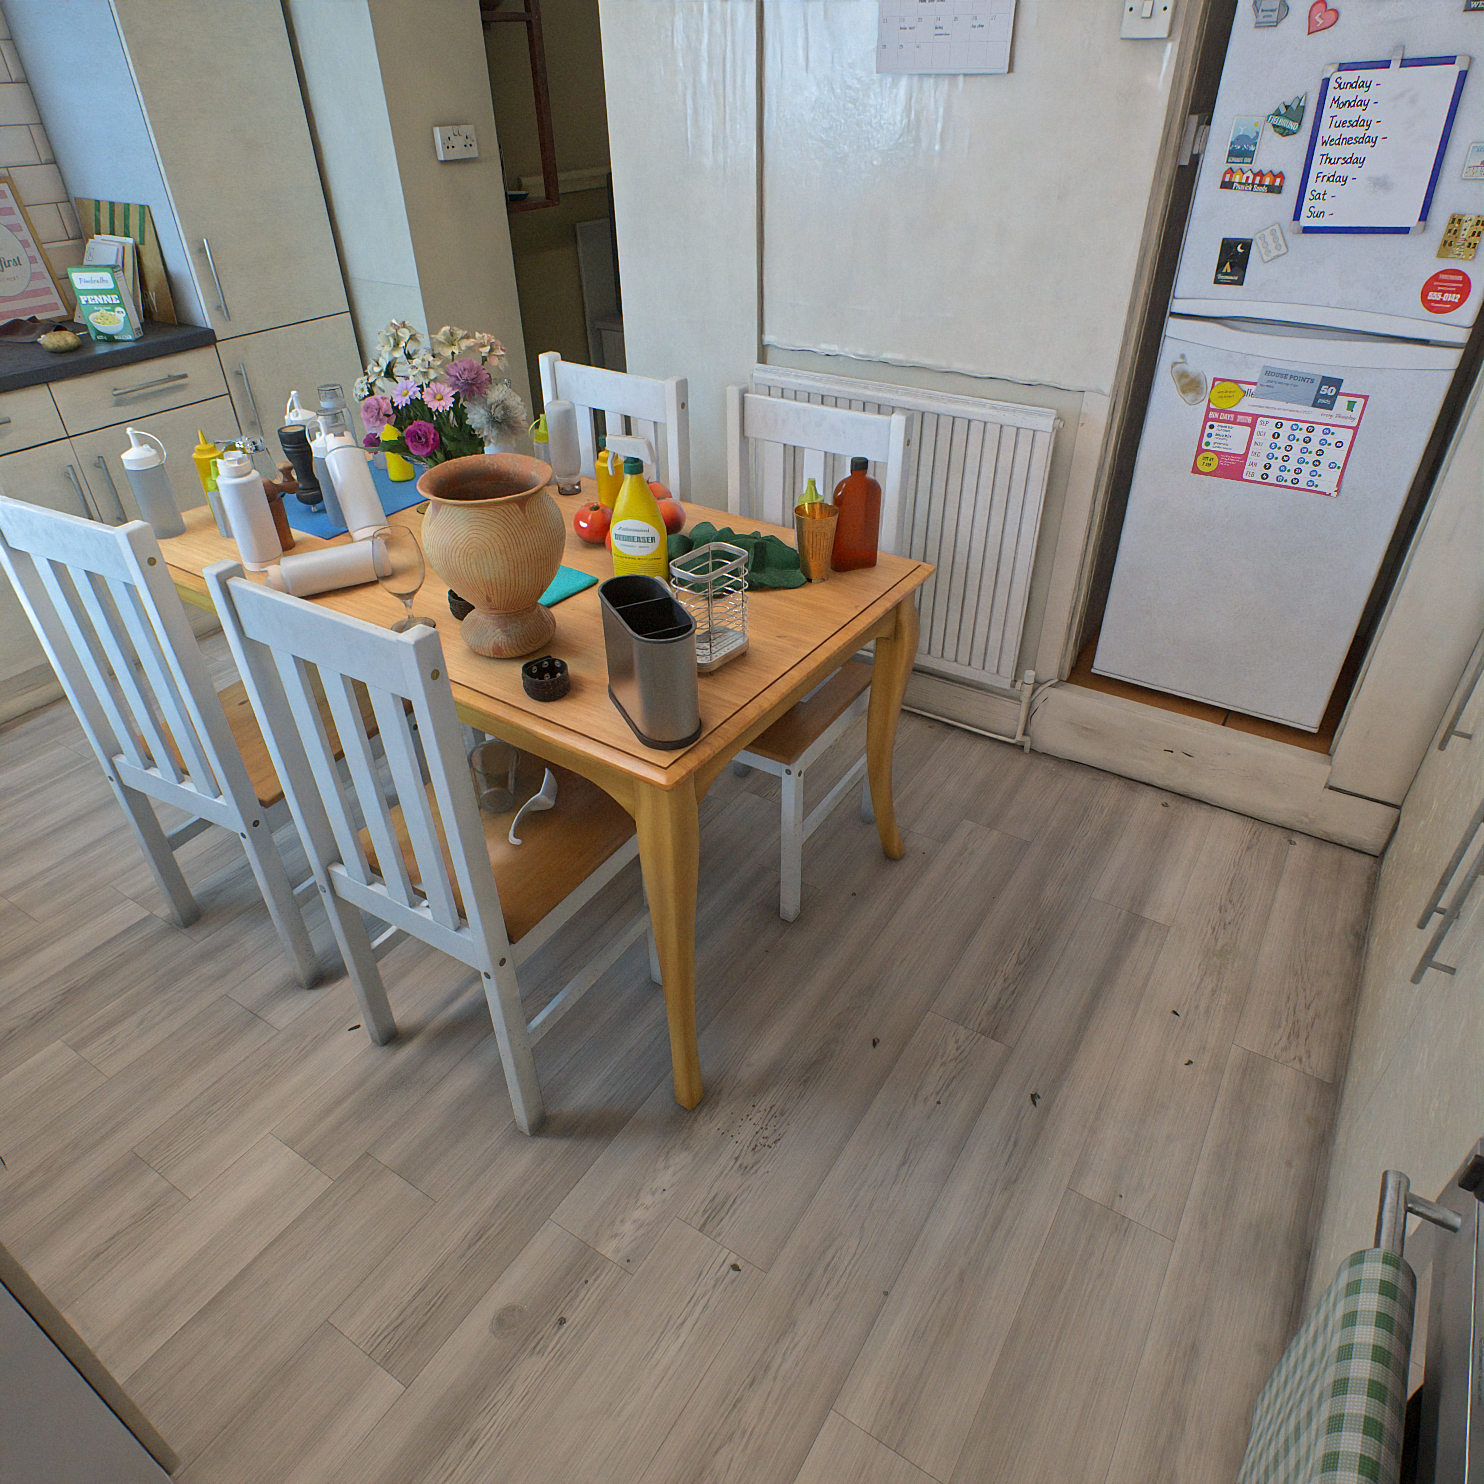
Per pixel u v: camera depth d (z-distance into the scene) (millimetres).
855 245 2317
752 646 1679
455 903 1596
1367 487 2074
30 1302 980
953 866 2338
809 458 2071
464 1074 1869
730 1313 1513
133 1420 1139
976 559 2440
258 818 1811
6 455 2607
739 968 2081
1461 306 1849
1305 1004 1995
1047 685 2603
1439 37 1691
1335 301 1948
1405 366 1938
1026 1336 1484
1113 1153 1728
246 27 2783
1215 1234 1609
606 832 1739
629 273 2659
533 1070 1702
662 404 2178
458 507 1470
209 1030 1957
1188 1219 1630
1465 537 1955
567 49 3661
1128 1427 1385
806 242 2377
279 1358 1464
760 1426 1388
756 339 2552
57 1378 1008
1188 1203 1653
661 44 2309
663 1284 1549
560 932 2169
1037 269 2135
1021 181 2068
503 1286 1548
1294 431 2095
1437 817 1797
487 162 3203
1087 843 2402
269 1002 2014
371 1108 1810
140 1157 1732
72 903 2252
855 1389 1426
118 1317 1513
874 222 2268
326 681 1356
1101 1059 1889
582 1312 1515
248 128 2868
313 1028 1960
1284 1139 1749
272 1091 1841
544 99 3396
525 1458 1358
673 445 2194
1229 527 2258
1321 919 2189
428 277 3146
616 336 4123
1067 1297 1529
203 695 1645
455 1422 1395
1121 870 2323
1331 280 1935
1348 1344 800
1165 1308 1515
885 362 2425
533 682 1524
